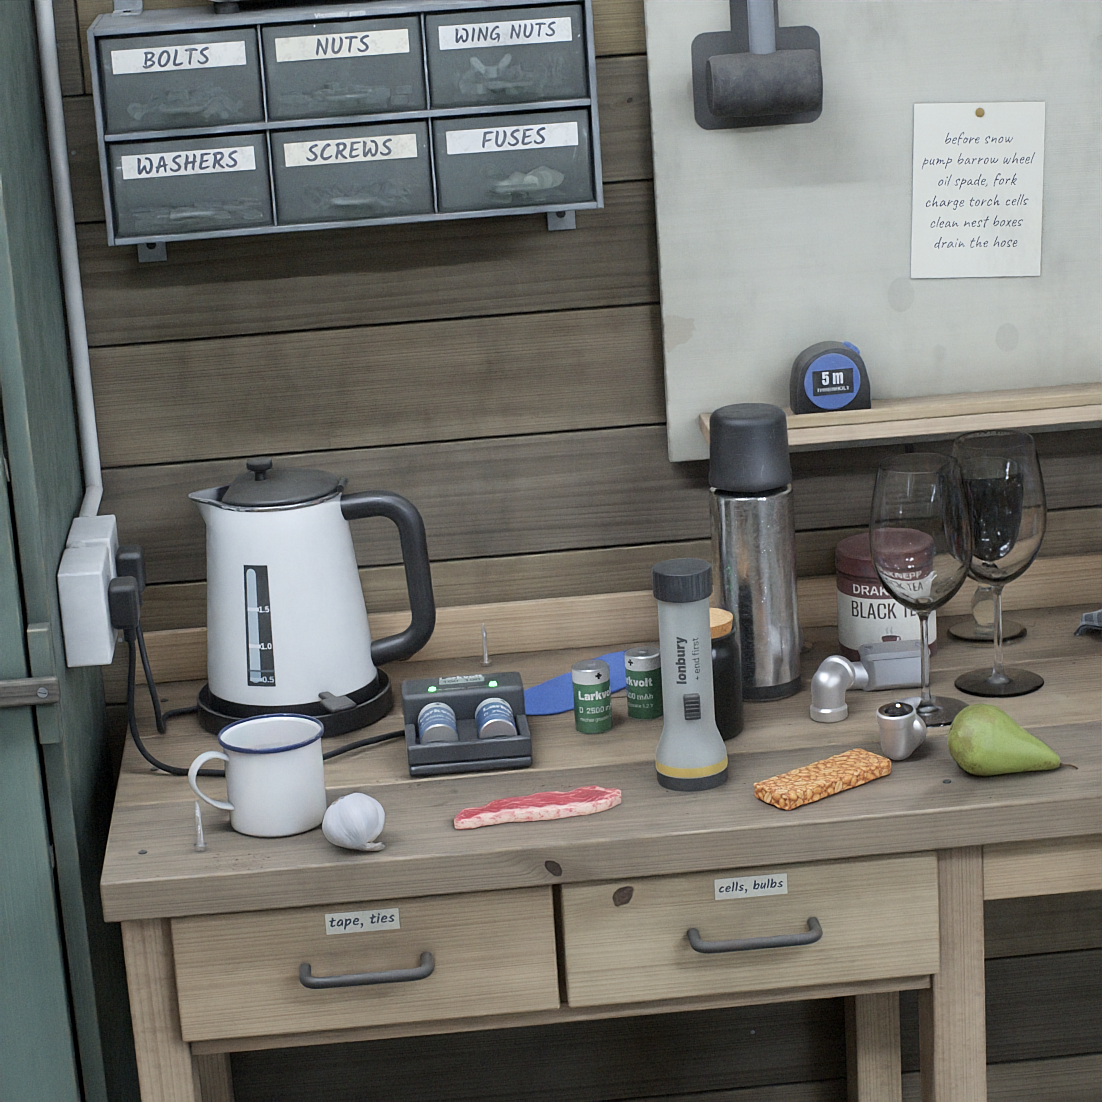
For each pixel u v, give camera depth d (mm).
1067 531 2886
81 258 2740
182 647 2830
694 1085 3016
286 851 2395
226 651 2662
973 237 2773
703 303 2771
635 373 2811
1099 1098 3057
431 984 2415
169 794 2540
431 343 2787
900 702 2508
